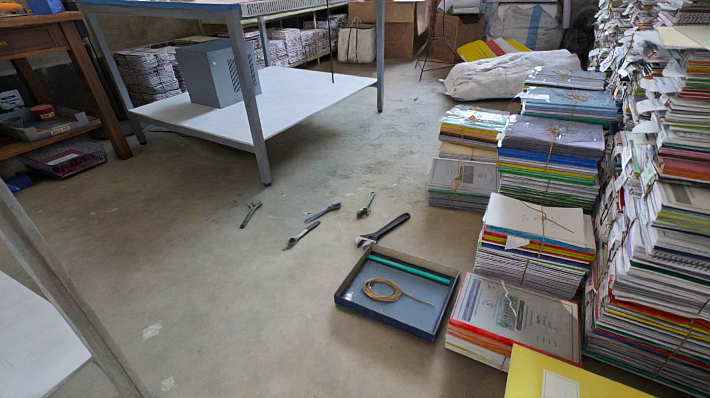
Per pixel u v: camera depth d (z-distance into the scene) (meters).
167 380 0.955
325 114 2.636
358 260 1.254
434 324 1.065
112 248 1.423
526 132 1.250
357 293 1.175
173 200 1.706
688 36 0.788
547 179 1.243
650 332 0.840
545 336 0.890
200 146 2.226
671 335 0.824
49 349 0.785
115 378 0.786
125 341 1.061
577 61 2.571
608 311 0.855
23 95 2.240
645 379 0.915
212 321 1.107
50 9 1.613
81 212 1.647
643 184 0.828
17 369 0.749
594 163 1.156
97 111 1.944
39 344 0.797
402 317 1.089
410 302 1.137
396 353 0.993
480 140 1.694
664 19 1.020
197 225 1.530
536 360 0.803
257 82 2.282
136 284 1.253
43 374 0.737
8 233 0.562
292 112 2.013
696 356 0.824
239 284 1.233
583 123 1.295
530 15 3.523
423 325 1.063
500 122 1.718
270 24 3.892
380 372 0.949
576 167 1.185
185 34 3.062
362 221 1.512
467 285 1.038
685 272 0.742
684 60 0.777
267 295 1.187
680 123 0.757
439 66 3.725
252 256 1.351
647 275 0.782
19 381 0.727
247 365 0.980
